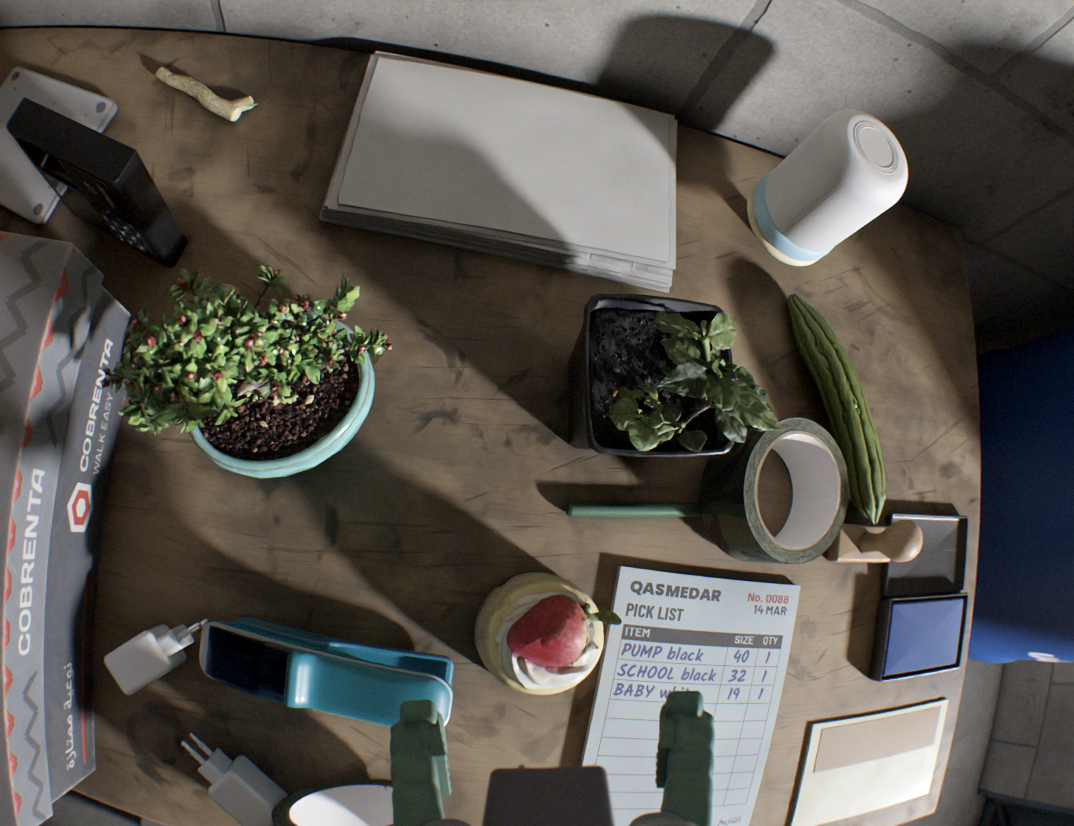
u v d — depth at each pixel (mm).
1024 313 764
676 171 523
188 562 359
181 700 329
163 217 364
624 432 372
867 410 457
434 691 303
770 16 406
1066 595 485
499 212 450
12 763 187
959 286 574
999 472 609
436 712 238
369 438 410
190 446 380
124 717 313
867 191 378
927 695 442
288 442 356
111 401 354
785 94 483
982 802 1269
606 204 471
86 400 317
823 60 435
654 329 395
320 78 476
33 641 237
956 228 599
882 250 557
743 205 529
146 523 359
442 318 444
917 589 465
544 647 337
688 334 380
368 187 434
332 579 379
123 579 343
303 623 367
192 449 380
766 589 433
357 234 447
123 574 344
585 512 419
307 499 390
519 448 431
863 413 453
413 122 457
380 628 377
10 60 415
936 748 426
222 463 342
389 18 459
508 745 371
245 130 449
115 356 354
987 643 638
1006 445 611
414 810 170
